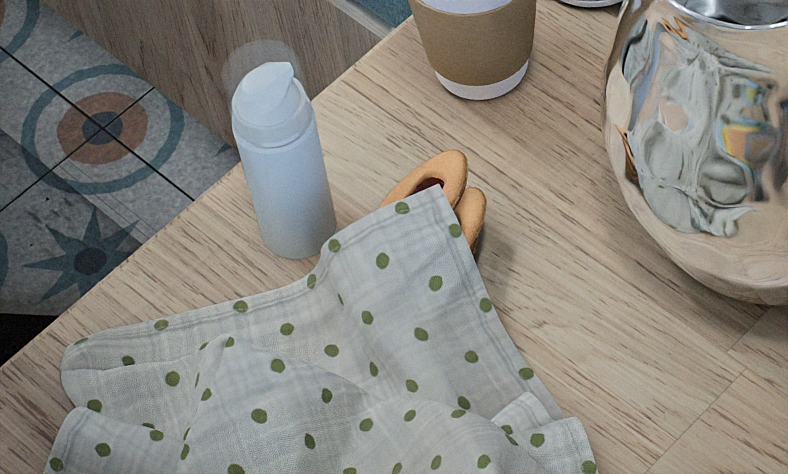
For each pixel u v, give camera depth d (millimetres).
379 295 984
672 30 885
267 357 968
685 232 940
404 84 1098
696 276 986
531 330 1010
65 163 2042
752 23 1036
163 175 2027
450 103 1089
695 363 994
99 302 1034
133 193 2016
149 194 2014
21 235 1997
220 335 976
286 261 1041
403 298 986
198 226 1056
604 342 1003
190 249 1048
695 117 900
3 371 1016
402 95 1094
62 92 2091
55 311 1947
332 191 1063
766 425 973
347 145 1078
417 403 968
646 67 912
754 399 981
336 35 1650
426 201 998
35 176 2035
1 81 2104
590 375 994
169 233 1055
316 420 967
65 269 1972
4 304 1955
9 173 2039
